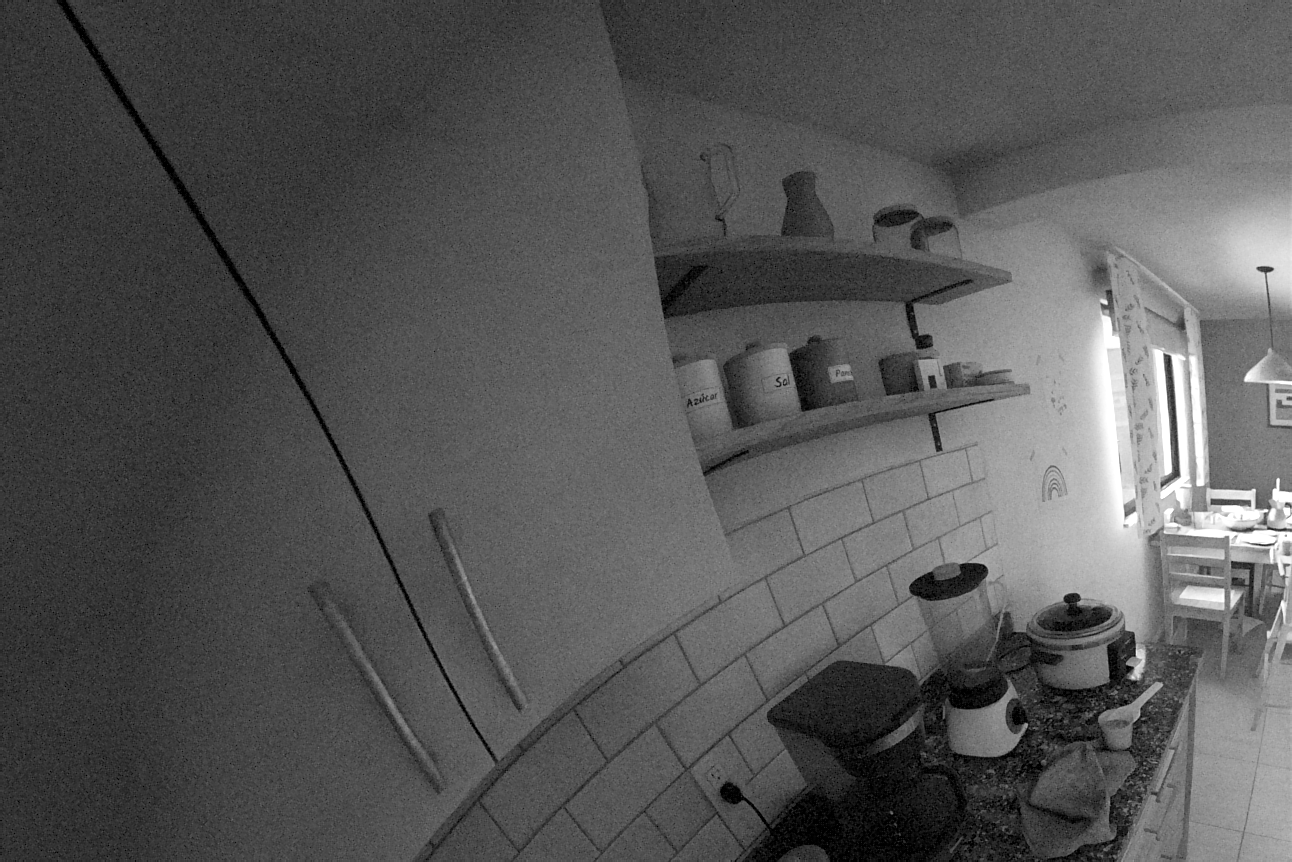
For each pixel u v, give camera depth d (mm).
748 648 747
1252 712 2521
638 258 164
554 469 205
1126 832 826
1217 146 469
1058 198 730
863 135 402
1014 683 1260
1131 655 1159
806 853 695
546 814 453
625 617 311
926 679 1220
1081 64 273
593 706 509
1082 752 925
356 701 95
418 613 132
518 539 198
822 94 244
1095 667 1125
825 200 475
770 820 854
